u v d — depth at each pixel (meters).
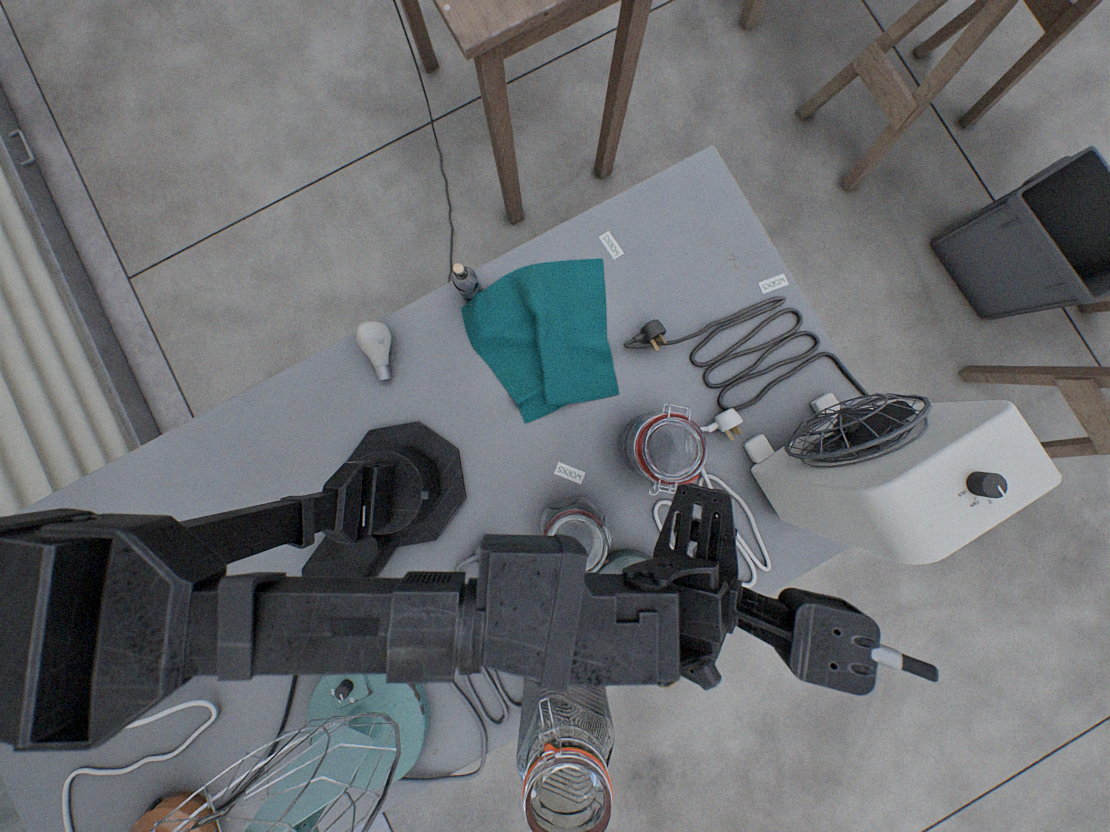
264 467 0.609
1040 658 1.310
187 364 1.389
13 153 1.371
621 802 1.282
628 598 0.190
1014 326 1.390
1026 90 1.453
